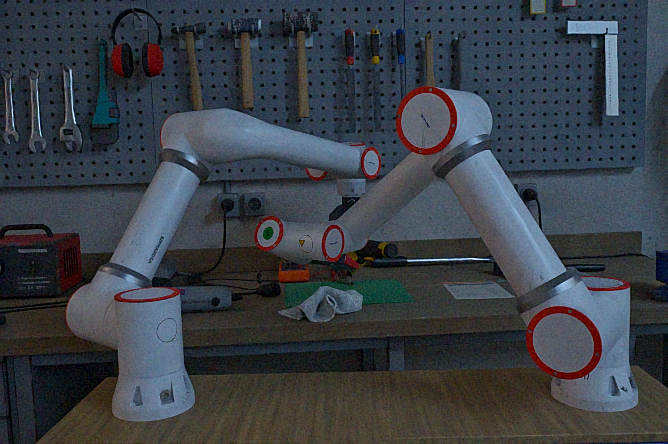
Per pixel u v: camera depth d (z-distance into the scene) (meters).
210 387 1.282
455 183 1.100
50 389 1.666
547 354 1.019
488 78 2.122
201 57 2.002
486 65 2.070
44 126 1.990
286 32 2.013
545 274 1.031
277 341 1.427
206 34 1.996
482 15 2.052
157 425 1.107
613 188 2.192
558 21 2.072
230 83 2.017
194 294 1.538
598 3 2.075
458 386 1.247
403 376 1.311
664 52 2.155
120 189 2.073
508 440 1.028
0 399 1.456
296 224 1.394
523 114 2.095
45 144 1.945
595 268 1.911
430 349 2.204
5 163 1.993
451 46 2.055
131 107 2.003
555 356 1.012
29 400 1.461
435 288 1.753
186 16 1.986
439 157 1.095
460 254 2.136
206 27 1.994
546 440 1.027
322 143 1.479
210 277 2.011
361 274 1.986
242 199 2.104
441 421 1.089
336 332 1.435
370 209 1.374
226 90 2.018
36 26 1.958
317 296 1.479
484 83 2.075
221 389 1.269
